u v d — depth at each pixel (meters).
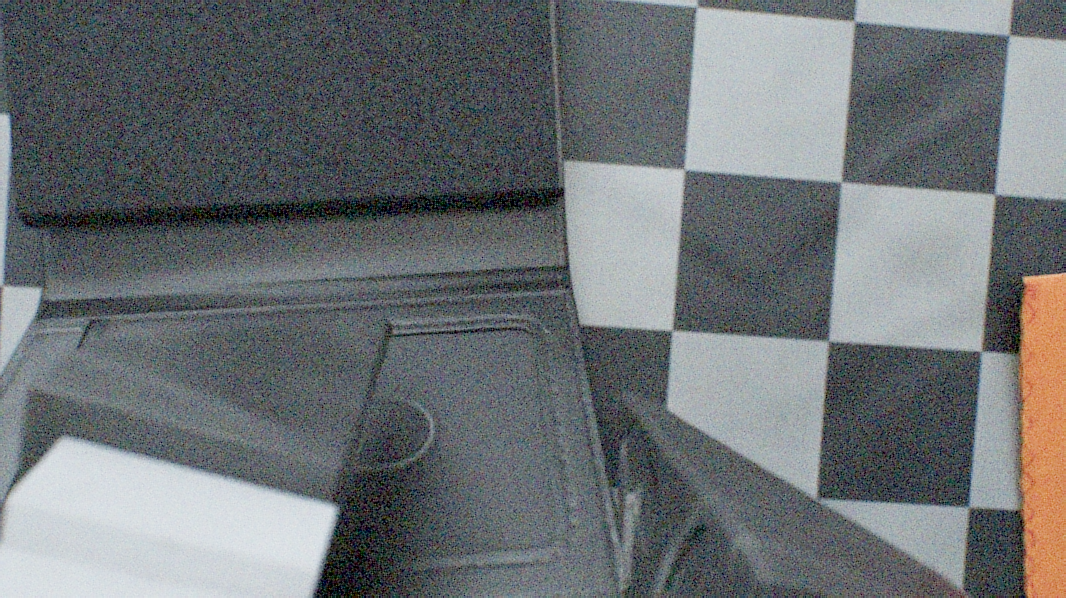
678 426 0.119
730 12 0.161
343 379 0.088
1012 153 0.166
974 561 0.168
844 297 0.164
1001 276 0.166
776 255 0.163
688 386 0.163
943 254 0.166
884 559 0.087
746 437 0.164
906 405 0.166
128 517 0.060
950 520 0.167
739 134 0.162
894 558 0.089
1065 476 0.165
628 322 0.162
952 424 0.167
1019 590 0.169
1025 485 0.166
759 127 0.162
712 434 0.163
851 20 0.163
